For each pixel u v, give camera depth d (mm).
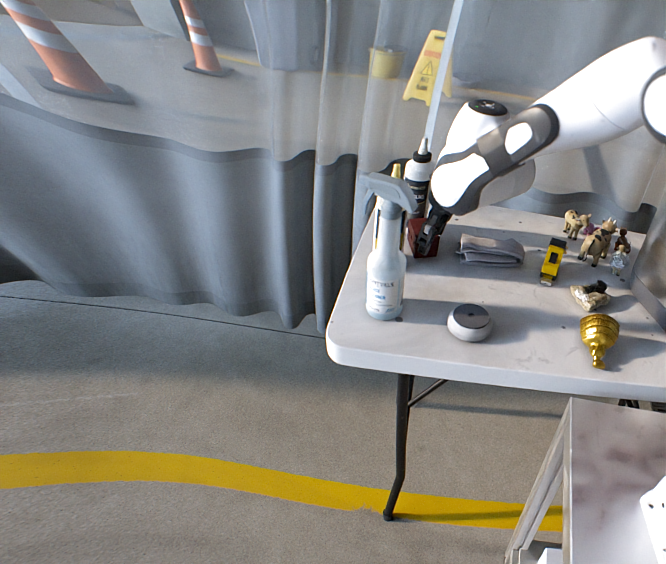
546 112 613
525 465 1601
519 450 1637
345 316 835
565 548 714
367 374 1658
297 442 1369
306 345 1650
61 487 1050
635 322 1067
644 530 735
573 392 927
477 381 878
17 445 1098
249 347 1545
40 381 1217
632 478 802
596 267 1176
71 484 1058
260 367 1506
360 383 1621
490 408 1727
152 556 991
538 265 1115
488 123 761
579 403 889
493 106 774
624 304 1102
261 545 1094
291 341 1637
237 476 1203
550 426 1749
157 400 1265
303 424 1423
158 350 1387
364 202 733
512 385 895
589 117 612
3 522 994
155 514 1052
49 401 1184
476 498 1458
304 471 1310
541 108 614
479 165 684
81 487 1057
